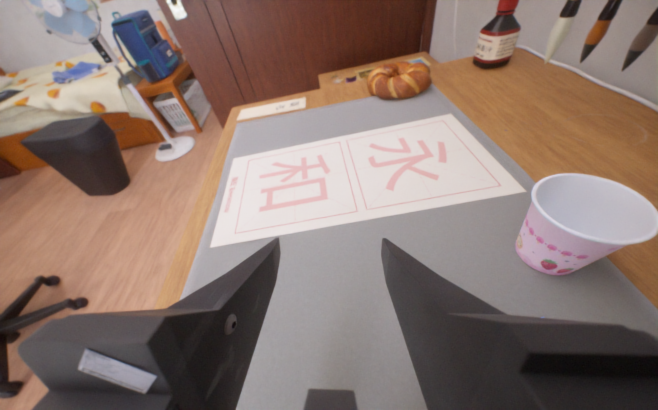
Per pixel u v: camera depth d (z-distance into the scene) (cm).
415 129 35.3
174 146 200.6
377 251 23.3
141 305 111.5
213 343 6.9
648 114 29.2
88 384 5.3
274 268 11.4
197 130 217.4
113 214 161.8
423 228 24.1
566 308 17.5
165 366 5.1
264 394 17.4
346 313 20.1
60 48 265.0
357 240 24.6
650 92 31.7
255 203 30.9
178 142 204.2
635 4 31.7
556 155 27.5
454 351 6.6
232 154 40.0
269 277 10.9
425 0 85.0
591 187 17.7
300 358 18.5
